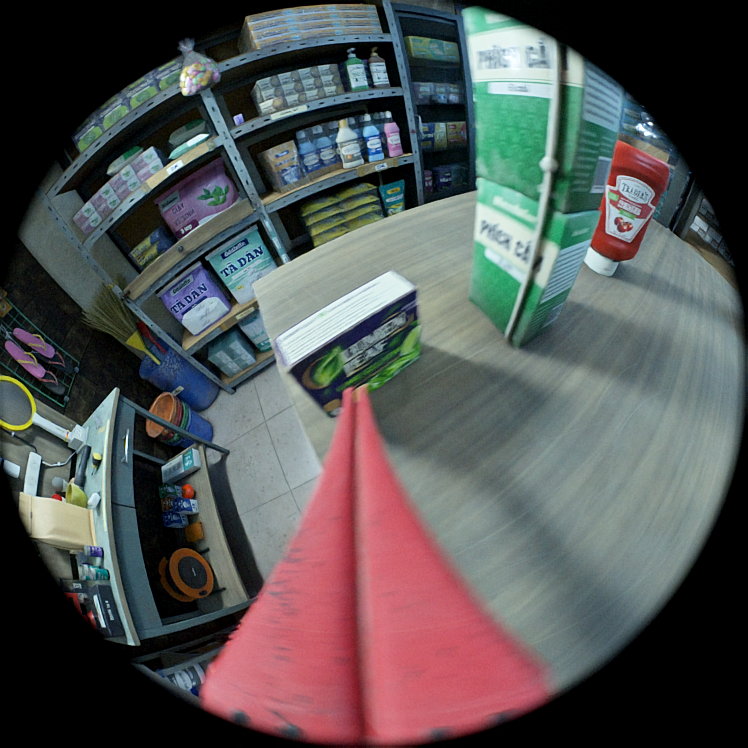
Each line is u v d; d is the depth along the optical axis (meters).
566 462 0.122
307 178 0.856
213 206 0.803
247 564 0.891
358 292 0.137
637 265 0.196
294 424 1.286
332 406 0.165
